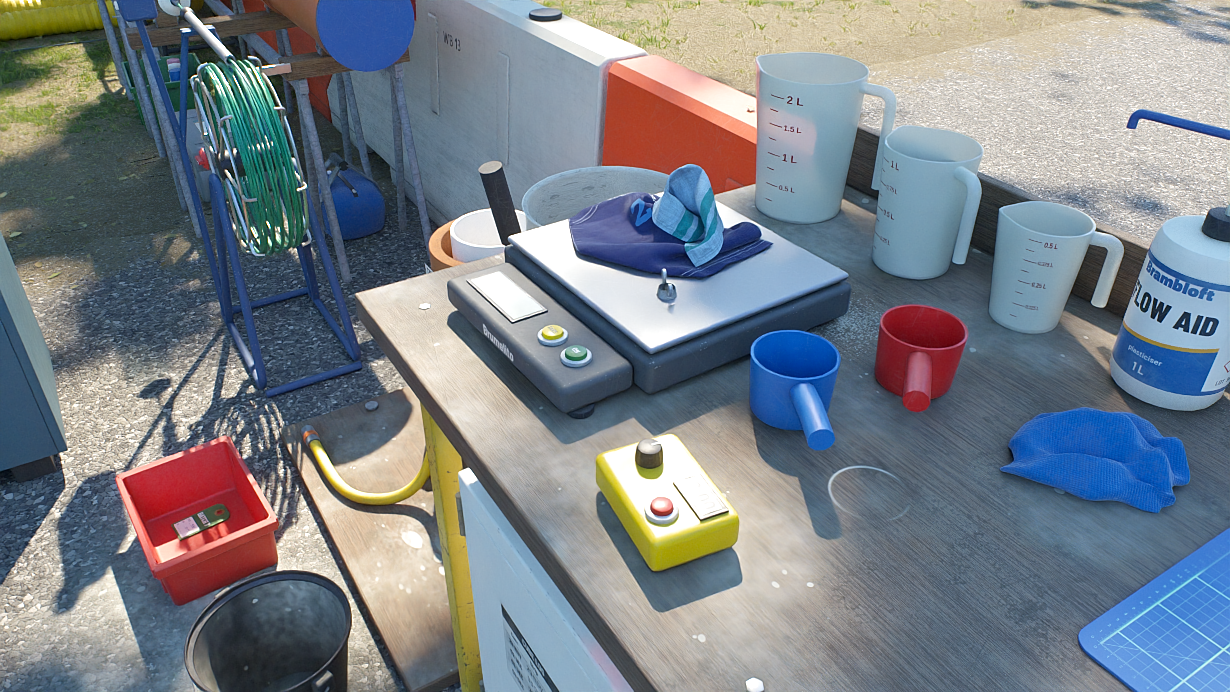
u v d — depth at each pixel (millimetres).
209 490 2028
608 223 1098
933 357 875
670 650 662
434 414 930
